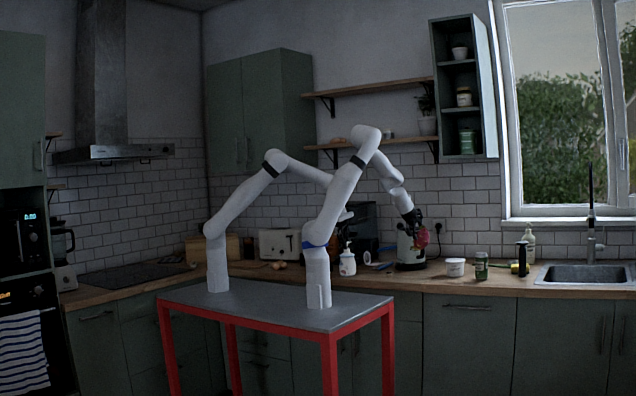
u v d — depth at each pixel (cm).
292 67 295.1
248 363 281.8
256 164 302.5
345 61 299.8
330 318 174.6
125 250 310.1
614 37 216.5
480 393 208.4
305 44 314.7
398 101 283.2
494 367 204.0
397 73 281.5
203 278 288.5
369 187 298.9
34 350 186.8
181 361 271.0
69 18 268.4
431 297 219.5
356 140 192.6
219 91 314.4
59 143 268.1
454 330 214.2
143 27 319.4
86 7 265.6
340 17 298.2
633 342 167.2
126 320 240.5
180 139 351.5
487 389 206.3
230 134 312.2
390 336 196.1
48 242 206.2
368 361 241.1
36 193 209.5
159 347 258.0
